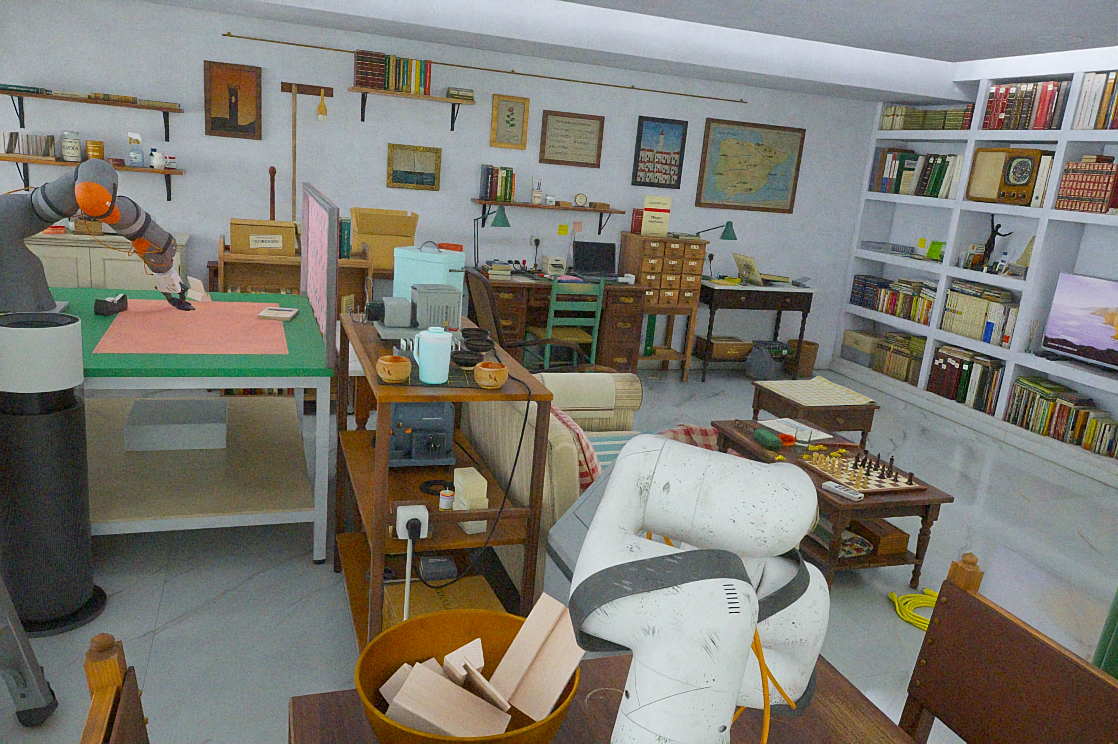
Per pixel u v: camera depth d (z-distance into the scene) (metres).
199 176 5.368
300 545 3.350
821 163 6.833
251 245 4.590
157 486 3.209
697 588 0.628
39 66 4.948
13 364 2.442
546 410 2.208
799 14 4.602
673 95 6.267
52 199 3.205
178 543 3.279
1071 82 5.318
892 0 4.063
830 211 6.980
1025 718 1.297
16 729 2.234
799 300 6.614
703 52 5.445
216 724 2.313
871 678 2.813
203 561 3.161
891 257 6.692
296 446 3.745
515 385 2.237
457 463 2.814
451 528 2.330
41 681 2.228
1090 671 1.229
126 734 0.953
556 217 6.215
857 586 3.445
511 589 3.161
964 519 4.264
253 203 5.512
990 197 5.836
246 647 2.664
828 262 7.105
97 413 3.931
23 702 2.232
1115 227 5.315
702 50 5.439
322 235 3.514
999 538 4.069
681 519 0.714
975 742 1.370
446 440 2.742
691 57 5.427
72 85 5.024
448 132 5.801
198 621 2.779
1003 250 6.090
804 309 6.657
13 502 2.547
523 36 5.047
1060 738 1.243
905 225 6.993
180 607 2.850
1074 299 5.331
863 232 7.063
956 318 6.107
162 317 3.557
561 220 6.233
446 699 1.147
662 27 5.313
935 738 2.540
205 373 2.884
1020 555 3.899
